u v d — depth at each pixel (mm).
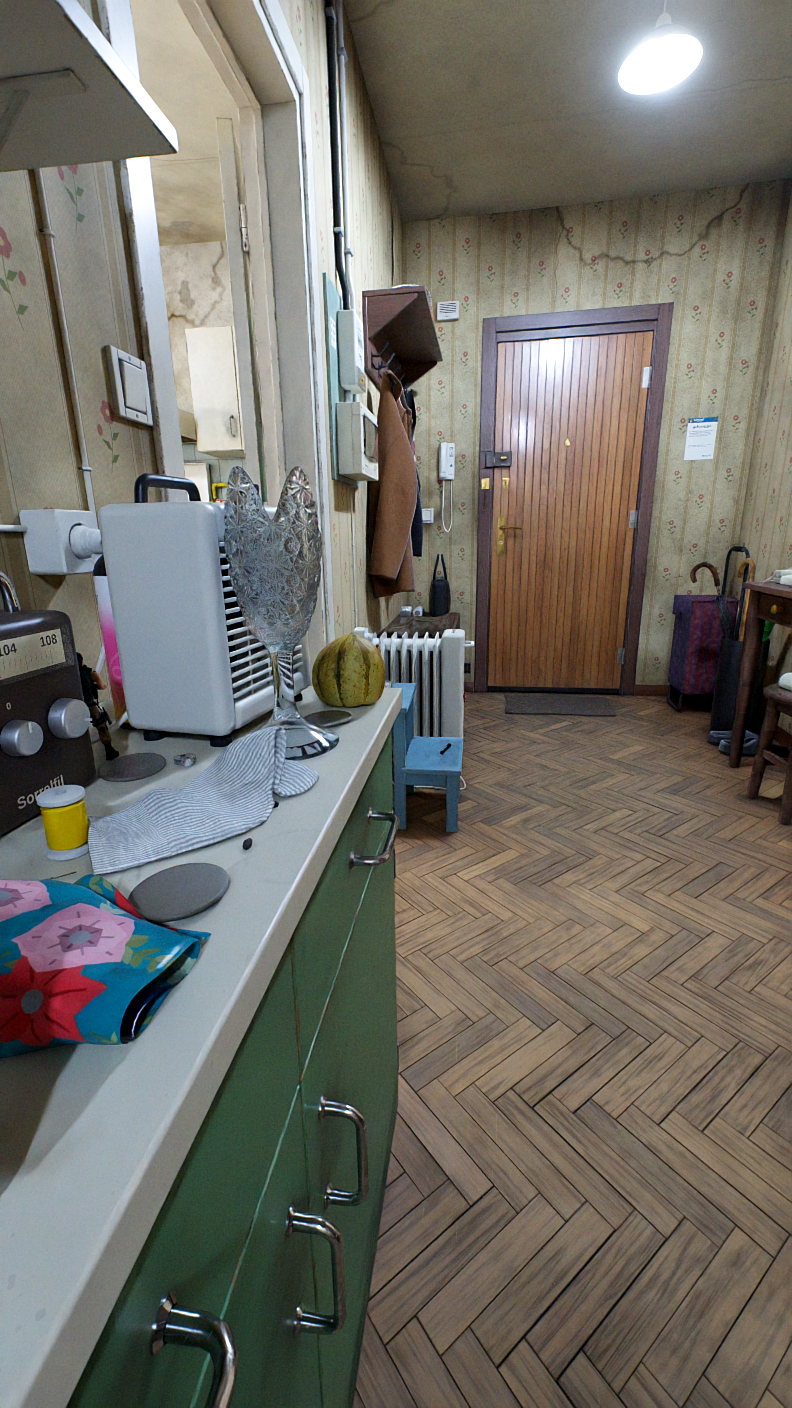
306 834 421
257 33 1297
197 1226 277
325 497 1784
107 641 633
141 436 854
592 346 3251
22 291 637
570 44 2102
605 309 3184
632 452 3357
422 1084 1131
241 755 505
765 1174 972
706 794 2324
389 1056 887
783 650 2857
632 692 3700
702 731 3033
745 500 3321
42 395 666
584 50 2130
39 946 257
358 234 2192
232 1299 321
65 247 699
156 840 403
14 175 626
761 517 3124
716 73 2259
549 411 3366
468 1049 1204
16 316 629
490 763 2668
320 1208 502
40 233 661
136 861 383
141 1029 257
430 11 1959
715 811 2183
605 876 1788
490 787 2419
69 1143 212
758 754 2231
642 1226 903
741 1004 1309
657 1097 1100
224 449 3407
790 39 2123
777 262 3034
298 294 1604
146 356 854
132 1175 201
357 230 2175
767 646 2804
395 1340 784
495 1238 889
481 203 3064
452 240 3220
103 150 555
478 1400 732
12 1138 214
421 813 2207
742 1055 1184
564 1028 1250
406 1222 911
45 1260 179
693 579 2886
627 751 2781
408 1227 904
